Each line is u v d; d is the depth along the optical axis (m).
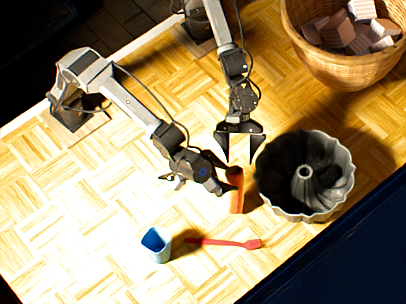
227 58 2.306
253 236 2.433
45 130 2.610
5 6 3.581
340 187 2.494
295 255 1.453
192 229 2.445
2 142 2.589
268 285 1.434
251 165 2.548
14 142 2.589
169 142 2.177
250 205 2.482
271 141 2.478
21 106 3.672
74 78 2.229
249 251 2.411
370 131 2.606
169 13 3.922
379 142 2.586
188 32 2.776
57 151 2.573
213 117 2.632
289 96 2.669
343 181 2.499
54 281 2.367
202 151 2.231
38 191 2.506
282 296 1.436
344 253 1.514
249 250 2.412
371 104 2.654
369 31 2.643
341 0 2.703
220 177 2.528
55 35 3.842
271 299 1.415
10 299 3.241
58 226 2.450
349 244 1.500
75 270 2.383
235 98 2.271
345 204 2.483
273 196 2.485
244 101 2.277
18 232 2.441
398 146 2.579
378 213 1.498
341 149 2.475
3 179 2.526
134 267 2.387
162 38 2.782
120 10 3.931
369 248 1.598
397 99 2.663
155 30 2.802
